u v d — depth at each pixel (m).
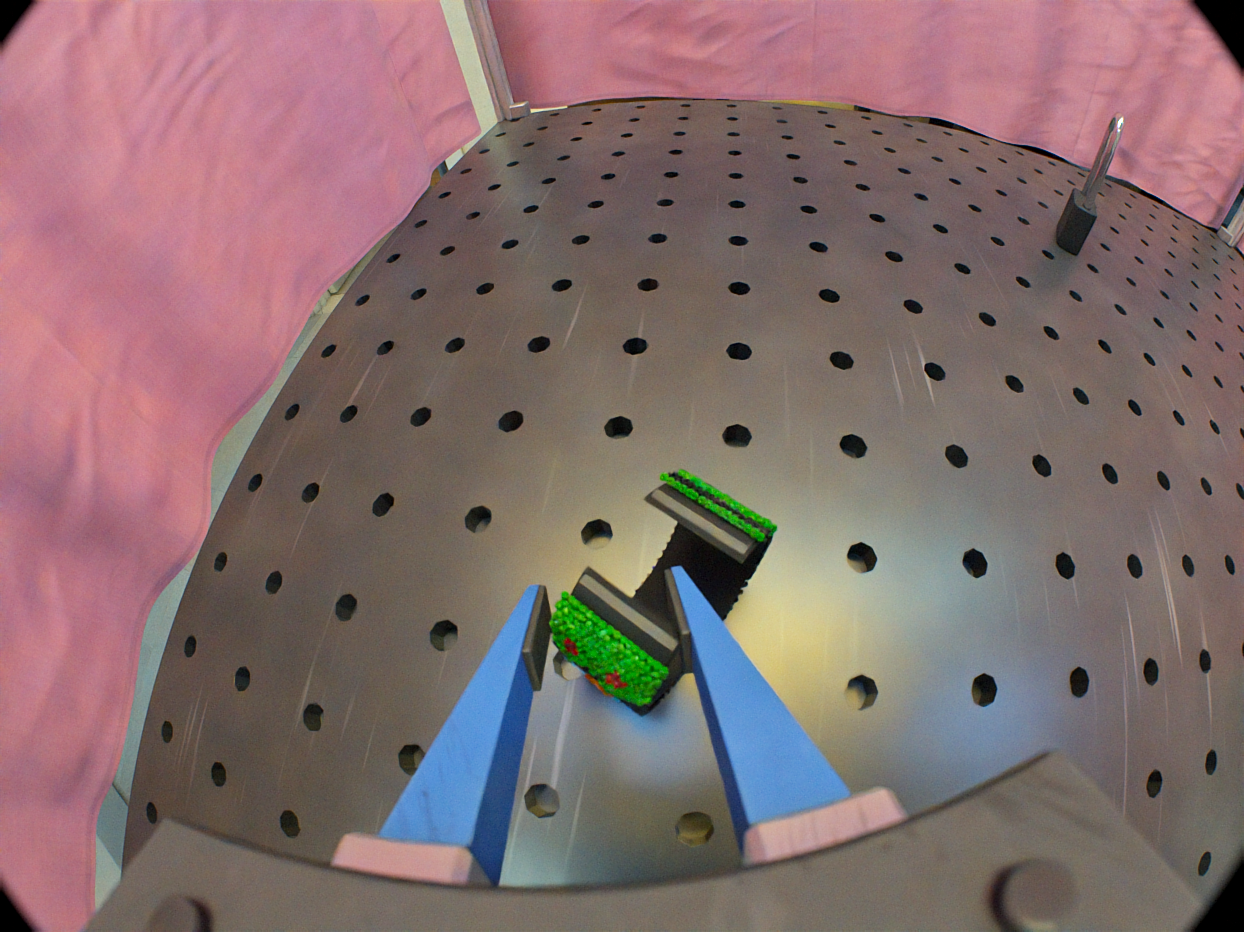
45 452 0.114
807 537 0.170
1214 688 0.087
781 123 0.383
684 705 0.146
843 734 0.131
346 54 0.241
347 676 0.163
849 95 0.409
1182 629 0.108
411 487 0.207
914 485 0.173
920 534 0.163
